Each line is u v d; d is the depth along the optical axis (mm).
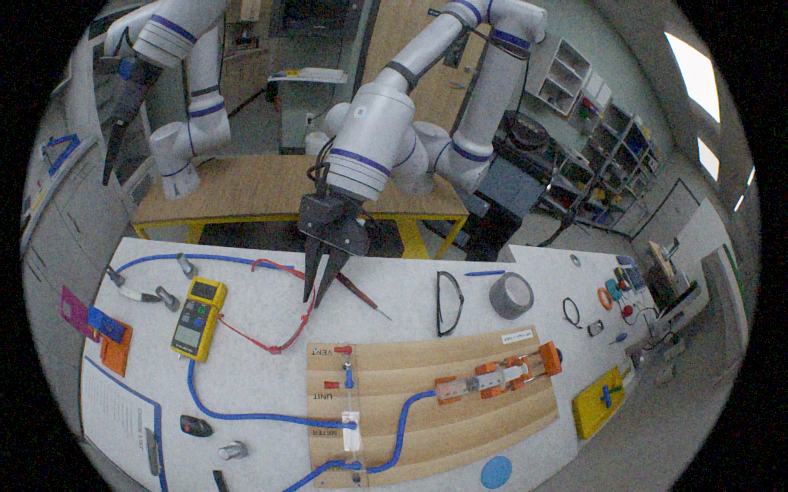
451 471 250
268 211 746
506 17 349
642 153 1776
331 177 302
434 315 455
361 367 340
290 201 803
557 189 2664
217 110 600
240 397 261
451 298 491
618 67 1158
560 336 503
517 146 1088
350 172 293
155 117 1221
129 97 99
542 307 559
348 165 292
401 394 323
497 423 305
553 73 1452
